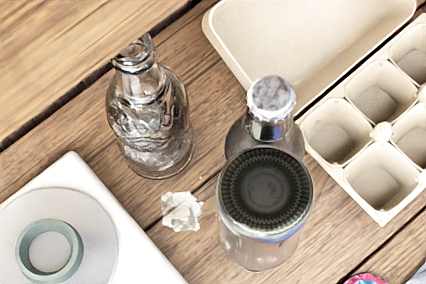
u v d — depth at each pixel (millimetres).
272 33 651
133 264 597
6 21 197
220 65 675
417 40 661
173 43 683
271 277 614
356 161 613
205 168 645
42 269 594
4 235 604
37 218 607
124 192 640
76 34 195
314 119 631
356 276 609
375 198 629
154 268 596
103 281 590
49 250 599
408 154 640
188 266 619
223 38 638
